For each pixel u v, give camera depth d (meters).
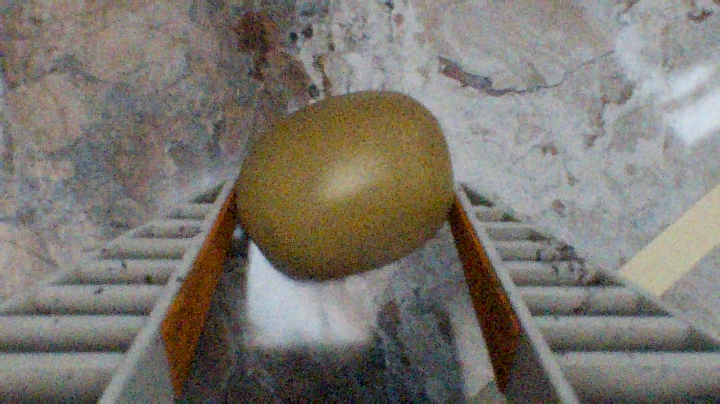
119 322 0.072
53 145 0.133
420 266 0.139
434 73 0.150
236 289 0.132
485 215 0.109
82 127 0.135
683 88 0.160
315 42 0.148
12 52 0.136
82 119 0.135
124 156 0.135
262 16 0.147
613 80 0.157
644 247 0.148
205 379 0.127
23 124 0.133
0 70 0.135
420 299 0.137
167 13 0.144
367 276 0.137
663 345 0.076
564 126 0.152
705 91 0.160
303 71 0.145
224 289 0.132
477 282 0.094
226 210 0.108
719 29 0.165
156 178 0.135
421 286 0.138
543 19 0.158
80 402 0.067
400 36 0.151
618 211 0.149
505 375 0.079
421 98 0.148
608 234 0.147
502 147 0.149
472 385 0.135
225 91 0.142
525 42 0.156
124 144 0.135
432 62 0.151
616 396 0.069
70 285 0.080
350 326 0.134
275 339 0.131
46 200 0.130
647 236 0.149
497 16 0.156
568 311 0.082
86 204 0.131
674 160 0.154
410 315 0.136
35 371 0.064
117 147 0.135
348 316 0.134
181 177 0.136
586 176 0.150
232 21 0.146
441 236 0.141
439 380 0.134
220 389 0.127
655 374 0.067
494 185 0.146
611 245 0.147
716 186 0.154
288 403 0.128
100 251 0.089
